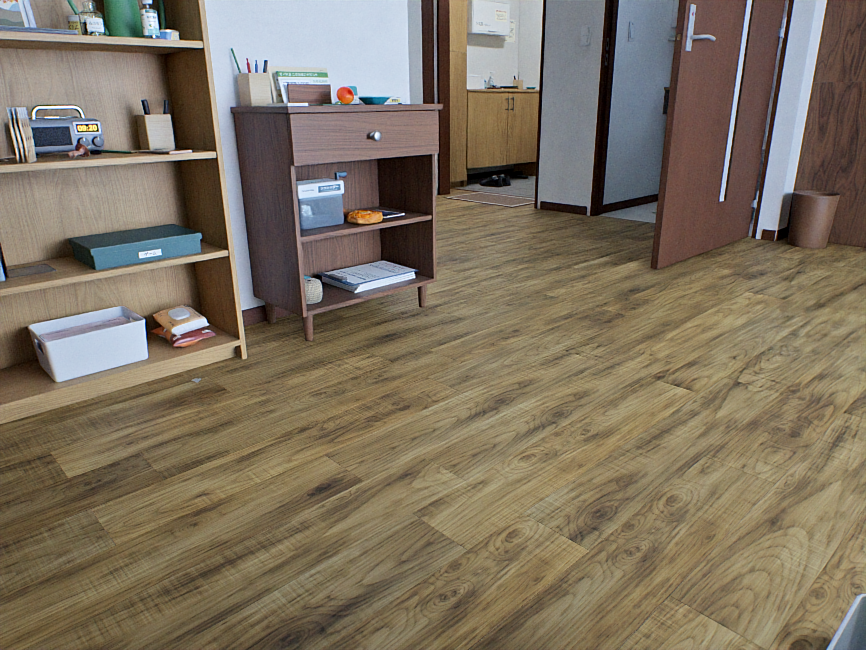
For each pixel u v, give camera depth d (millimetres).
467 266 3066
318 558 1113
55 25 1661
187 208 2014
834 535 1154
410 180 2384
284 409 1656
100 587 1051
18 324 1770
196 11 1662
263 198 2057
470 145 5823
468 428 1549
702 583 1044
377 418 1603
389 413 1628
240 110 2009
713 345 2051
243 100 2034
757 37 3085
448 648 926
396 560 1106
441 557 1112
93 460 1428
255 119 1974
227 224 1841
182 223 2019
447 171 5383
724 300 2506
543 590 1034
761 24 3081
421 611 994
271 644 936
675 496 1274
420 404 1675
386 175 2479
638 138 4551
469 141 5802
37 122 1612
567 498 1272
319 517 1223
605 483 1320
